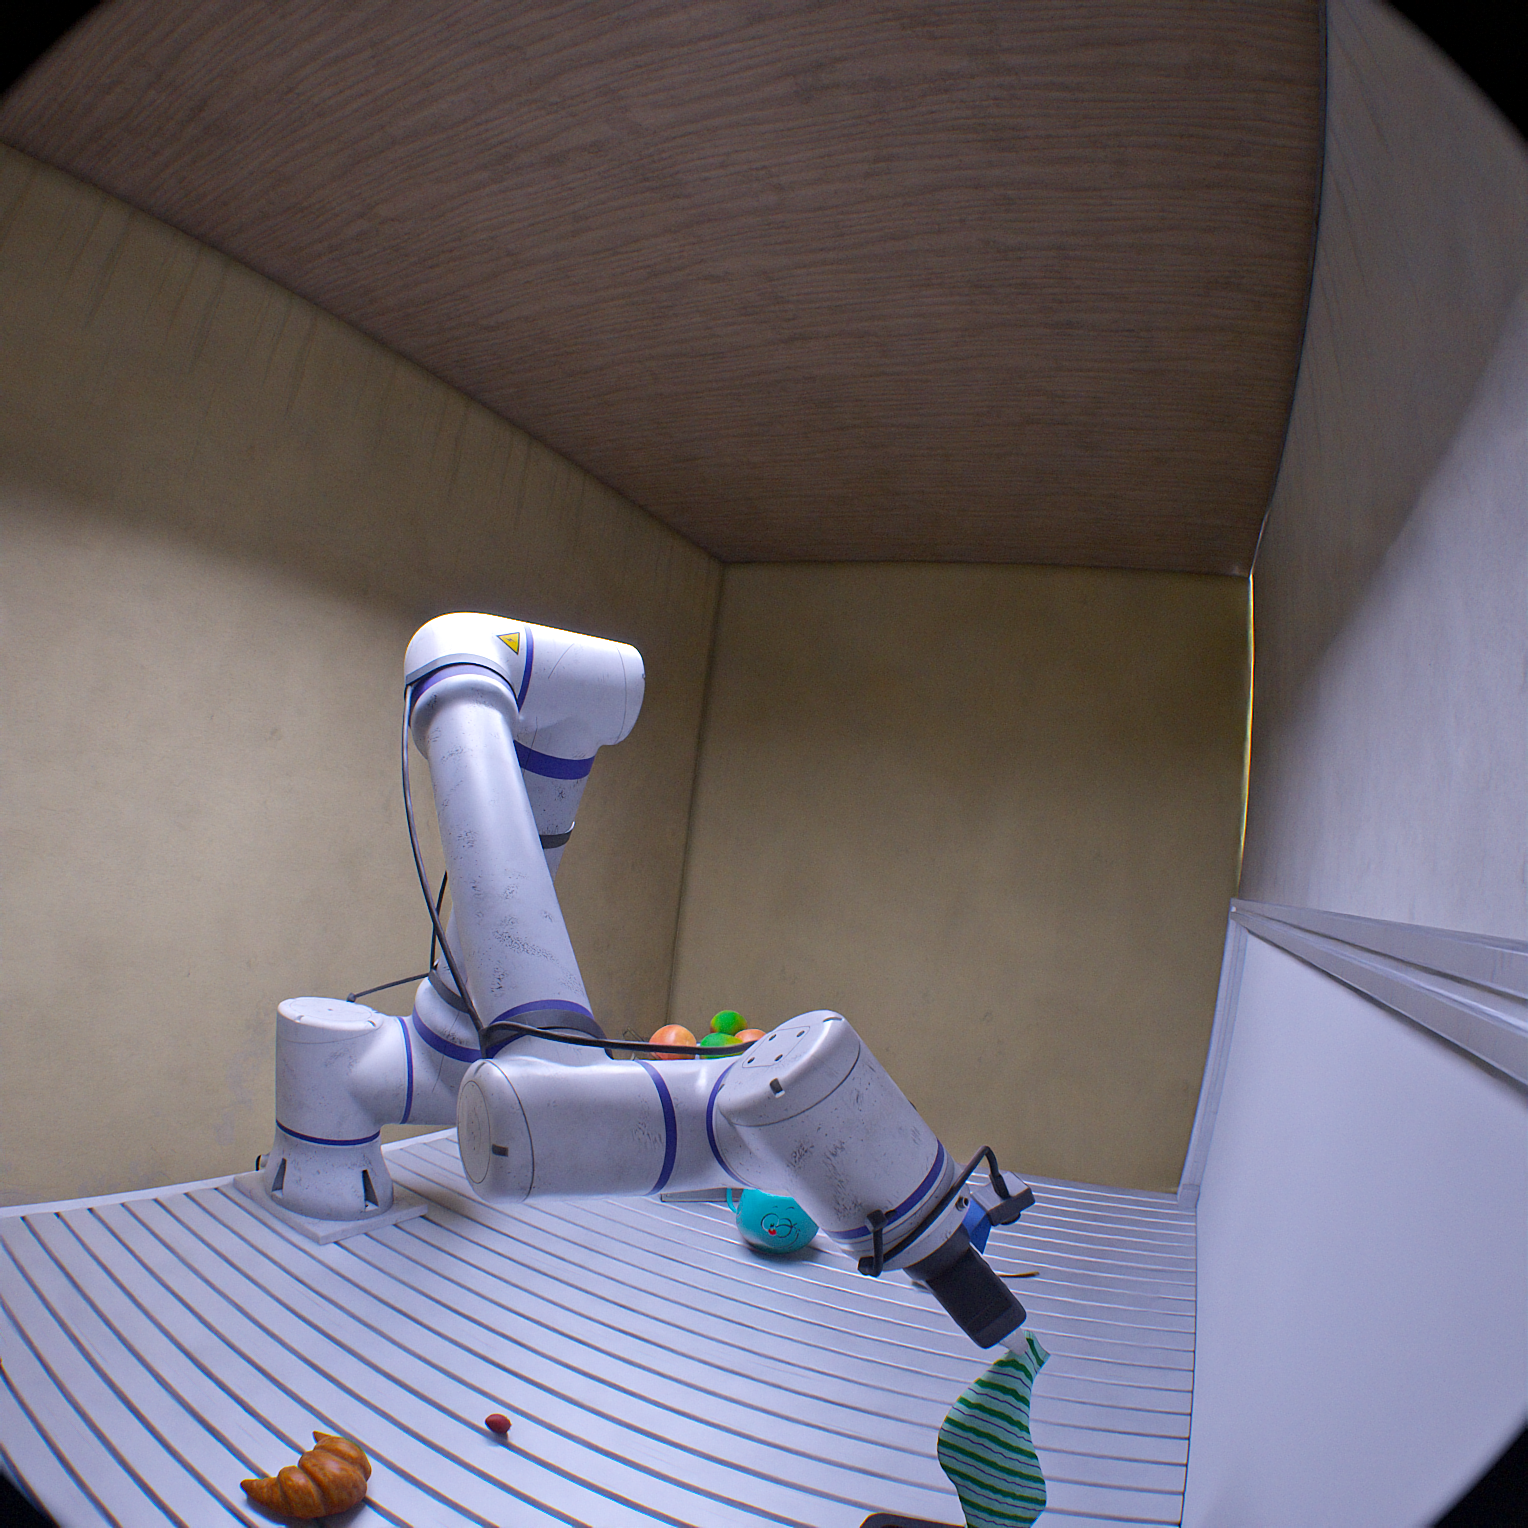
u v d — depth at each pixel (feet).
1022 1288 3.797
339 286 5.697
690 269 5.505
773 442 8.324
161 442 4.999
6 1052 4.181
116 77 2.835
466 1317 3.065
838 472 8.858
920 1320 3.468
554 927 2.297
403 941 7.726
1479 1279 0.723
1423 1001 1.013
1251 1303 2.217
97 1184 4.737
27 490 4.104
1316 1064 2.247
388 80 3.472
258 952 6.258
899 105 3.632
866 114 3.747
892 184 4.331
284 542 6.172
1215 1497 1.605
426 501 7.493
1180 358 5.514
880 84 3.489
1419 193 1.876
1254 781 8.766
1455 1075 1.058
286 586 6.254
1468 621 2.187
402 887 7.689
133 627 5.060
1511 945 0.727
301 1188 3.496
